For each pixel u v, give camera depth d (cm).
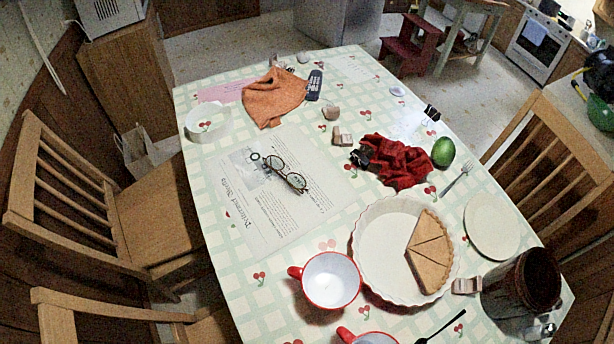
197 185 57.3
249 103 72.6
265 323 40.8
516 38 260.3
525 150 89.9
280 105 72.2
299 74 85.4
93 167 72.7
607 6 130.7
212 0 248.9
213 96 76.5
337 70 88.3
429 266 44.8
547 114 59.5
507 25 266.6
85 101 100.1
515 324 38.8
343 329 35.7
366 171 62.4
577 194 68.5
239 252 48.7
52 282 44.3
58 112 72.4
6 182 36.5
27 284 34.3
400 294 44.3
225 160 61.8
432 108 70.4
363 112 75.4
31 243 41.5
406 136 70.6
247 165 61.4
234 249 49.0
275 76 79.5
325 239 51.6
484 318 40.7
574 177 68.9
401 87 85.0
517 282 33.6
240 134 67.5
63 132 74.7
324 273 46.5
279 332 40.0
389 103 78.9
